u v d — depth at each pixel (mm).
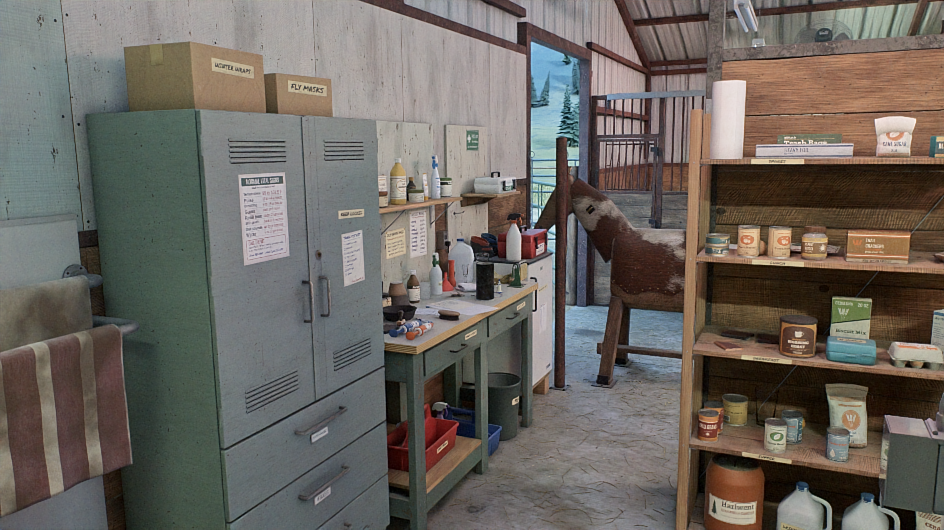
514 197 5530
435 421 3640
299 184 2389
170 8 2451
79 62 2155
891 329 2766
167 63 2100
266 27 2890
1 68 1947
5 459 1727
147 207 2122
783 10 8252
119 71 2282
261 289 2247
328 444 2625
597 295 7675
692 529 2872
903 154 2344
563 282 4920
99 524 2301
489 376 4323
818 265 2461
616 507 3372
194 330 2116
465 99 4628
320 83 2643
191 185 2034
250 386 2226
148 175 2101
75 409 1889
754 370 3007
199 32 2573
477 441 3667
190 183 2034
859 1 7929
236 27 2738
